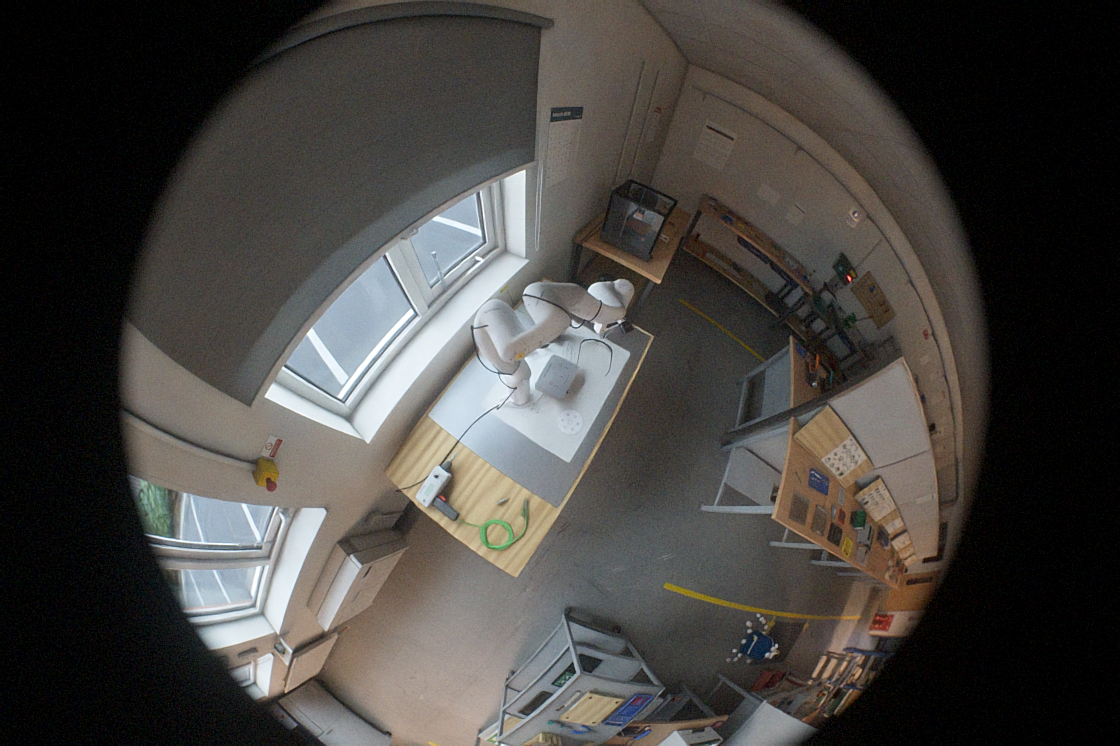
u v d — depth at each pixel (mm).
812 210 1432
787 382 1411
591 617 1290
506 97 435
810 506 891
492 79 347
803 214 1569
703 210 2072
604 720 407
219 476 186
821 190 1146
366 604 933
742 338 2475
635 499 1703
